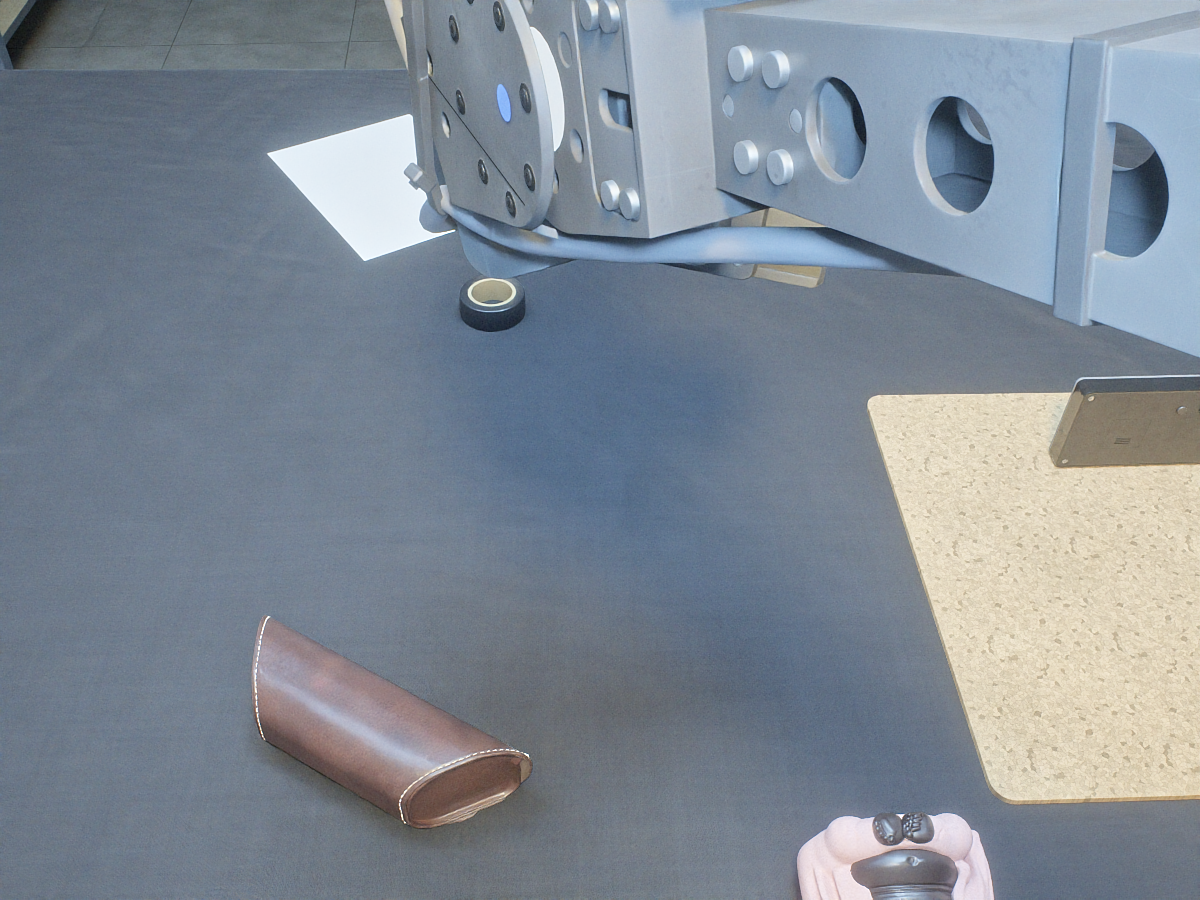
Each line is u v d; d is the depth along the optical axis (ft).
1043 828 1.875
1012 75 0.452
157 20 9.812
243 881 1.783
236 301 2.898
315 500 2.390
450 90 0.857
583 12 0.679
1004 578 2.251
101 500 2.378
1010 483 2.448
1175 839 1.865
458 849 1.829
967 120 0.629
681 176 0.688
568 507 2.389
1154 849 1.851
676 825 1.866
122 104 3.664
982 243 0.497
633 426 2.579
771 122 0.623
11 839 1.827
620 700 2.041
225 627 2.144
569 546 2.309
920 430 2.567
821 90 0.583
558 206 0.824
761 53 0.612
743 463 2.497
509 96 0.741
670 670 2.091
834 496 2.428
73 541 2.294
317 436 2.534
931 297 2.968
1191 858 1.841
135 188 3.289
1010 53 0.450
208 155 3.436
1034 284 0.475
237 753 1.948
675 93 0.666
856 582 2.254
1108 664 2.103
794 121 0.602
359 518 2.355
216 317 2.847
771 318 2.888
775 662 2.109
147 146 3.469
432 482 2.436
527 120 0.723
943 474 2.464
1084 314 0.451
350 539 2.312
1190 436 2.436
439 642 2.128
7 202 3.221
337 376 2.688
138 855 1.811
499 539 2.320
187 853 1.815
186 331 2.803
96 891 1.767
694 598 2.216
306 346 2.769
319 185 3.318
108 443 2.505
